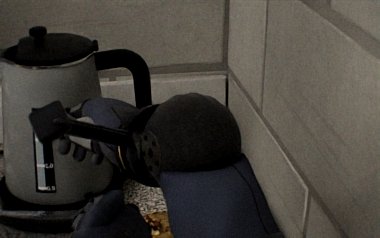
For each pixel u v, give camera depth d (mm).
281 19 760
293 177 756
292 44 727
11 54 805
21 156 776
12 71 749
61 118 424
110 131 441
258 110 896
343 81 590
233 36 1004
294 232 763
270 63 818
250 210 401
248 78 931
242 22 943
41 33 765
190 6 1007
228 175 413
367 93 540
